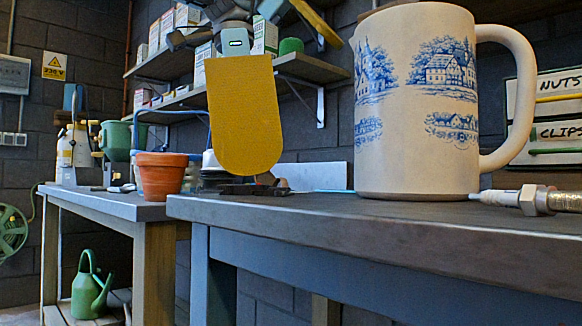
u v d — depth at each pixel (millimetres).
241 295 1446
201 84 1331
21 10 2238
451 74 360
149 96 1970
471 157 366
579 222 181
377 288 238
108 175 1264
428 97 357
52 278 1652
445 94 357
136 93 1998
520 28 736
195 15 1479
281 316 1258
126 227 745
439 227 184
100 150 2579
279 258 315
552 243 146
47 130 2338
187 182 857
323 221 244
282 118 1309
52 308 1599
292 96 1282
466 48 371
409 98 362
